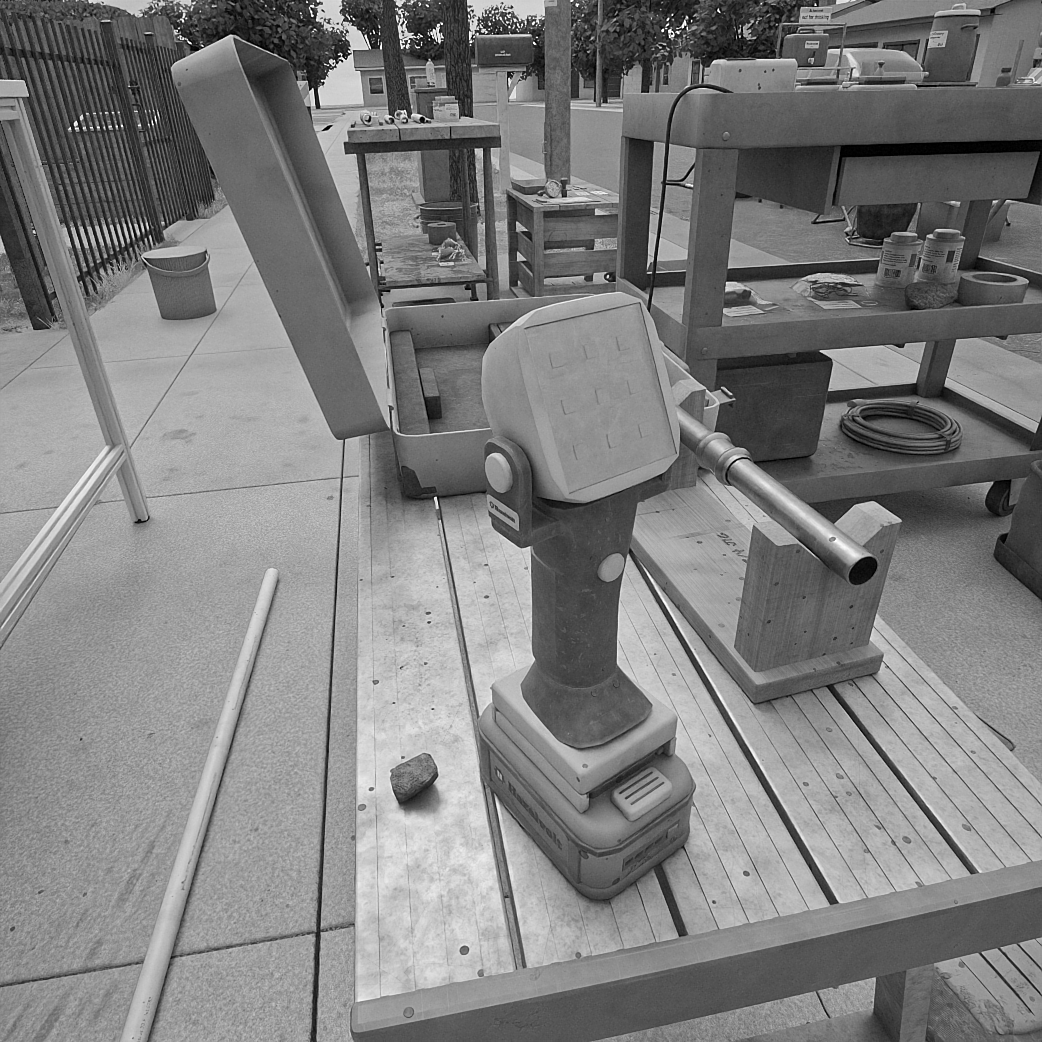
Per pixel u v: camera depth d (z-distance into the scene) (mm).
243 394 2461
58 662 1306
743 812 415
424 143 2520
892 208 4288
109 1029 781
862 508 473
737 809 417
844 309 1431
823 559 453
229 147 561
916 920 361
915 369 2532
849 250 4361
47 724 1175
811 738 461
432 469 726
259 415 2295
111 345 3009
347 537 1650
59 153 6588
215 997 809
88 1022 788
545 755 367
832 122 1116
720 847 397
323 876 938
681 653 534
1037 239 4564
